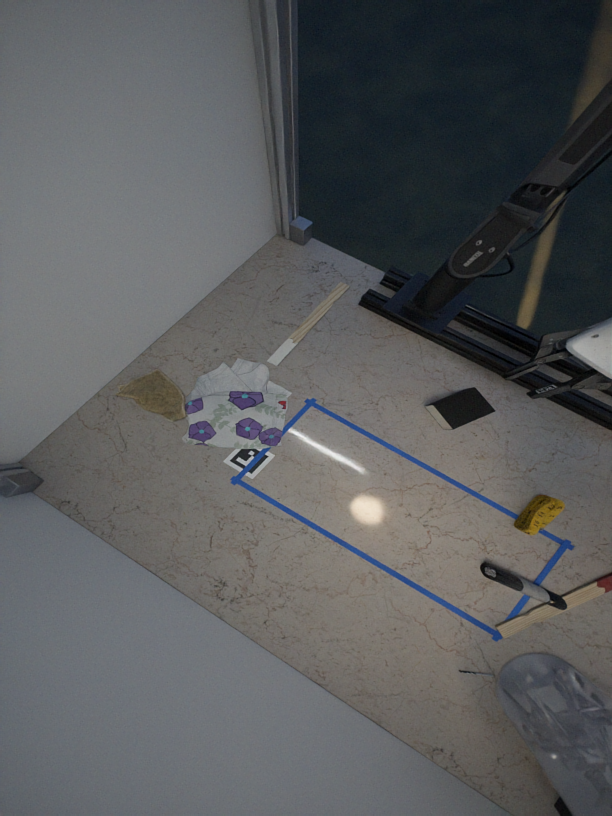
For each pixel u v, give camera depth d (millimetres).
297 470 375
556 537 354
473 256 252
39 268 228
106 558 337
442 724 319
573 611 339
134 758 191
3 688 189
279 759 236
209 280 404
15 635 220
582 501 362
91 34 160
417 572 349
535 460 373
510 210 202
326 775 243
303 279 429
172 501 370
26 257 216
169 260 322
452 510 363
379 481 371
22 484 348
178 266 339
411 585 347
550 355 266
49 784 163
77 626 250
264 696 280
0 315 232
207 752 215
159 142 226
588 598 338
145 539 362
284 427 386
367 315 416
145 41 178
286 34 219
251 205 356
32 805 153
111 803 168
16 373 282
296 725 270
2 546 282
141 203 251
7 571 262
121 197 235
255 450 381
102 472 379
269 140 297
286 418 389
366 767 268
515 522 357
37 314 254
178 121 225
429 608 342
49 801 157
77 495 373
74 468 380
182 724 223
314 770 242
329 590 347
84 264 253
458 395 365
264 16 209
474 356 389
